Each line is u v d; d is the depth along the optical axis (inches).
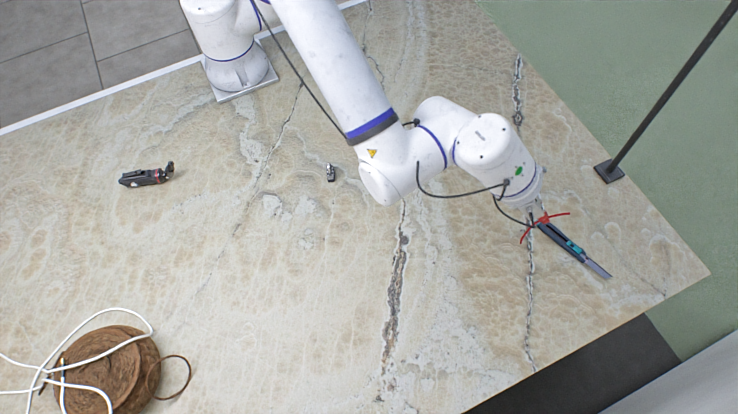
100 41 114.15
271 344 43.26
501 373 41.30
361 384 41.34
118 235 49.12
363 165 33.22
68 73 109.57
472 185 50.25
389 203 33.51
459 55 59.05
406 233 47.94
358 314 44.26
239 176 51.93
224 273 46.69
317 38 30.21
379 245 47.45
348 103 31.44
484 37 60.35
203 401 41.16
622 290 44.30
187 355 43.08
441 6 63.36
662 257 45.66
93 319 44.99
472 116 33.77
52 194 51.82
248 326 44.12
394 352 42.51
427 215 48.80
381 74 58.07
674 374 67.46
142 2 120.25
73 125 56.30
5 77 109.90
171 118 56.16
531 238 47.15
